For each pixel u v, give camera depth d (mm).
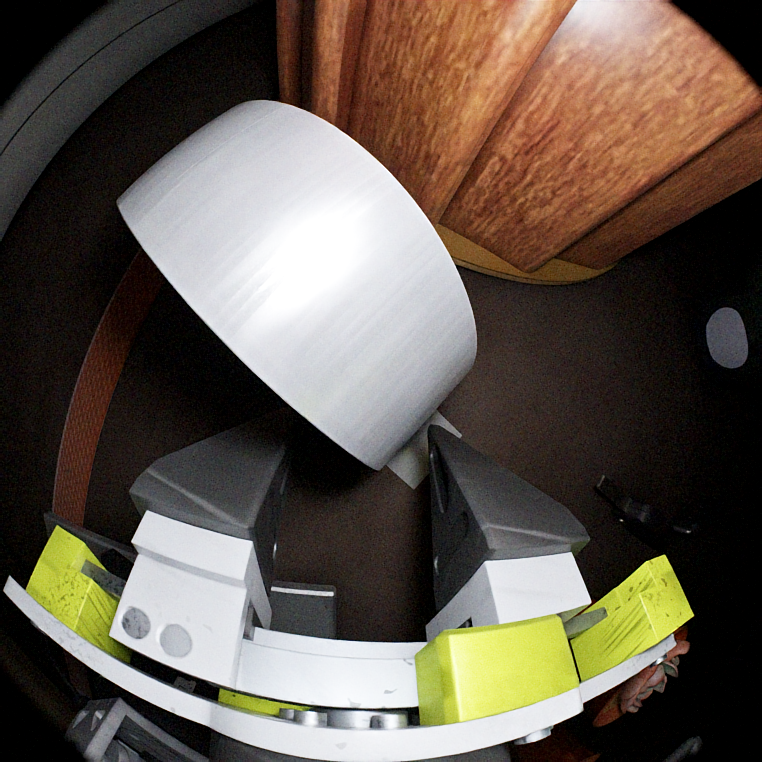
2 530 92
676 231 212
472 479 76
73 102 81
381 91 82
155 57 128
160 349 137
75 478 120
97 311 130
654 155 52
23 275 114
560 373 169
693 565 194
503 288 167
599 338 176
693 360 198
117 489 127
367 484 150
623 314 182
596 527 169
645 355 184
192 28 126
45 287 120
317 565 143
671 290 198
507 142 84
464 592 57
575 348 172
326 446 148
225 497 50
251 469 62
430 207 124
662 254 200
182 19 99
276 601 128
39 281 119
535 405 165
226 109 148
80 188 126
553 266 160
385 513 150
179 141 142
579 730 164
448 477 82
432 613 150
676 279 202
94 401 127
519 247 139
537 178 94
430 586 151
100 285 131
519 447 162
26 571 93
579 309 175
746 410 228
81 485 121
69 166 121
